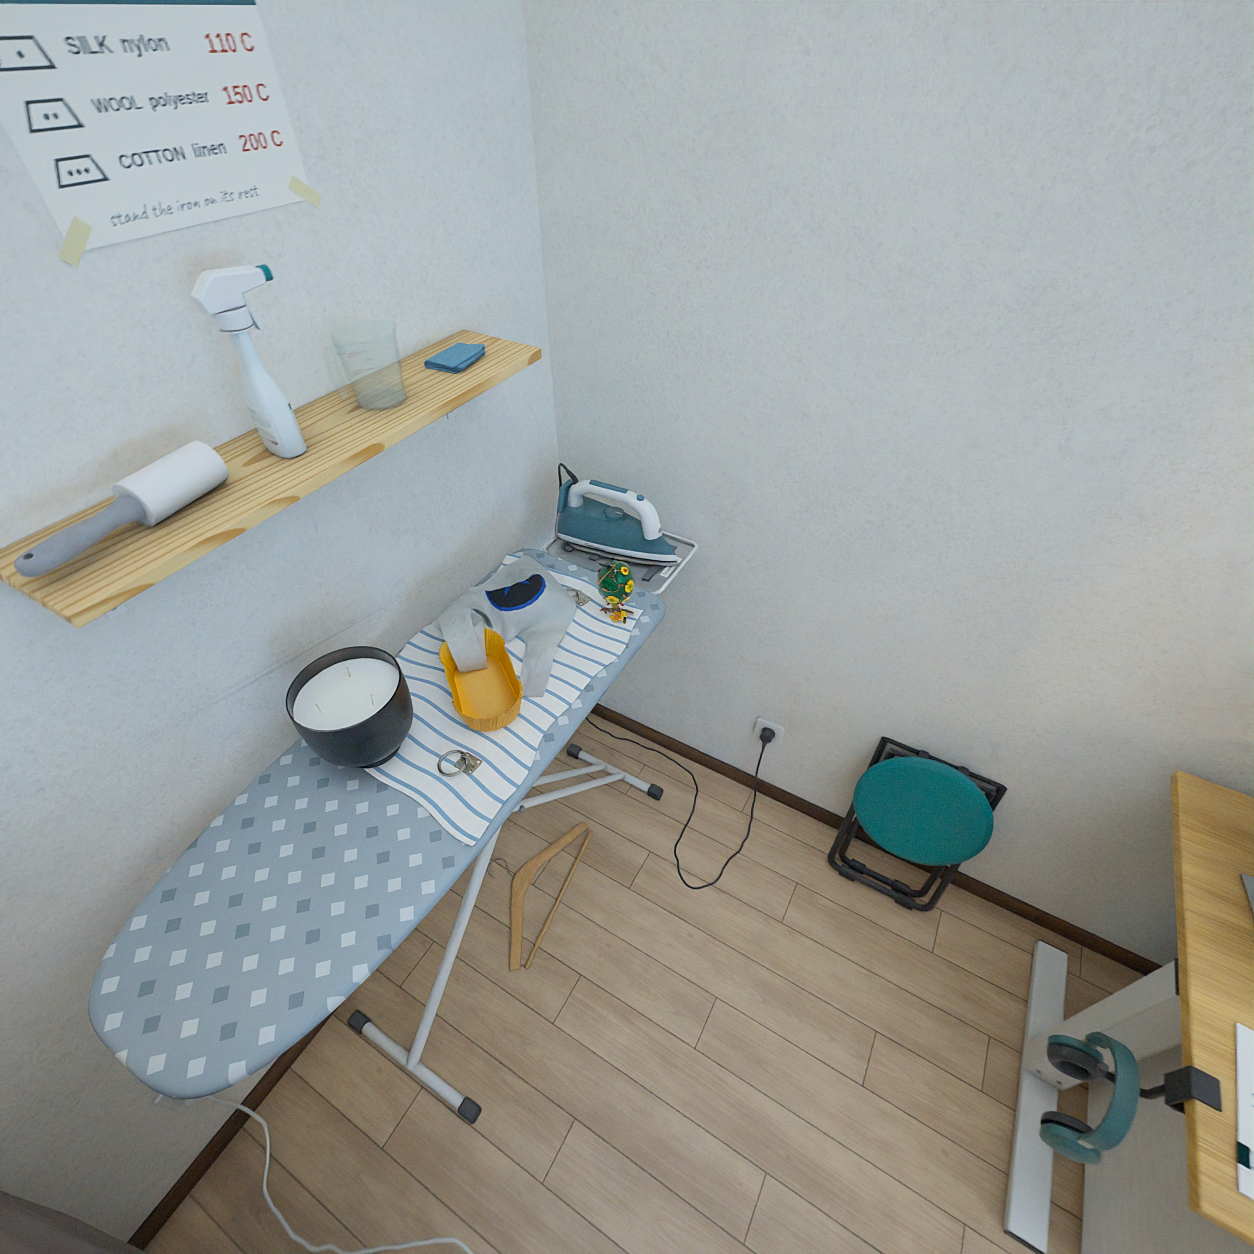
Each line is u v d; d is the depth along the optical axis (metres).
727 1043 1.487
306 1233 1.253
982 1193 1.301
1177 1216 1.018
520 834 1.859
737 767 1.956
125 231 0.658
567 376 1.373
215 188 0.714
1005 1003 1.550
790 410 1.167
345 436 0.836
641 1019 1.521
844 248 0.966
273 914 0.830
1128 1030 1.145
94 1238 0.588
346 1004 1.540
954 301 0.937
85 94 0.596
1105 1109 1.299
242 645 0.957
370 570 1.130
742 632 1.584
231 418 0.822
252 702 1.010
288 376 0.869
